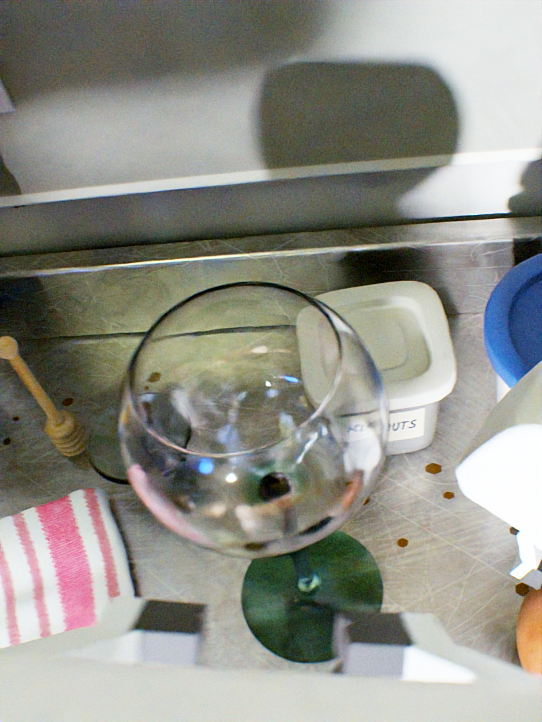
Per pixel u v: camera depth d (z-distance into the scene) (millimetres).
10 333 572
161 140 435
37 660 71
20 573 450
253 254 494
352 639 107
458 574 420
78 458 508
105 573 439
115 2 369
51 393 545
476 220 479
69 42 388
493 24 365
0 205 481
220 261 499
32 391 461
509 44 373
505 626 399
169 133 430
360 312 452
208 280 513
